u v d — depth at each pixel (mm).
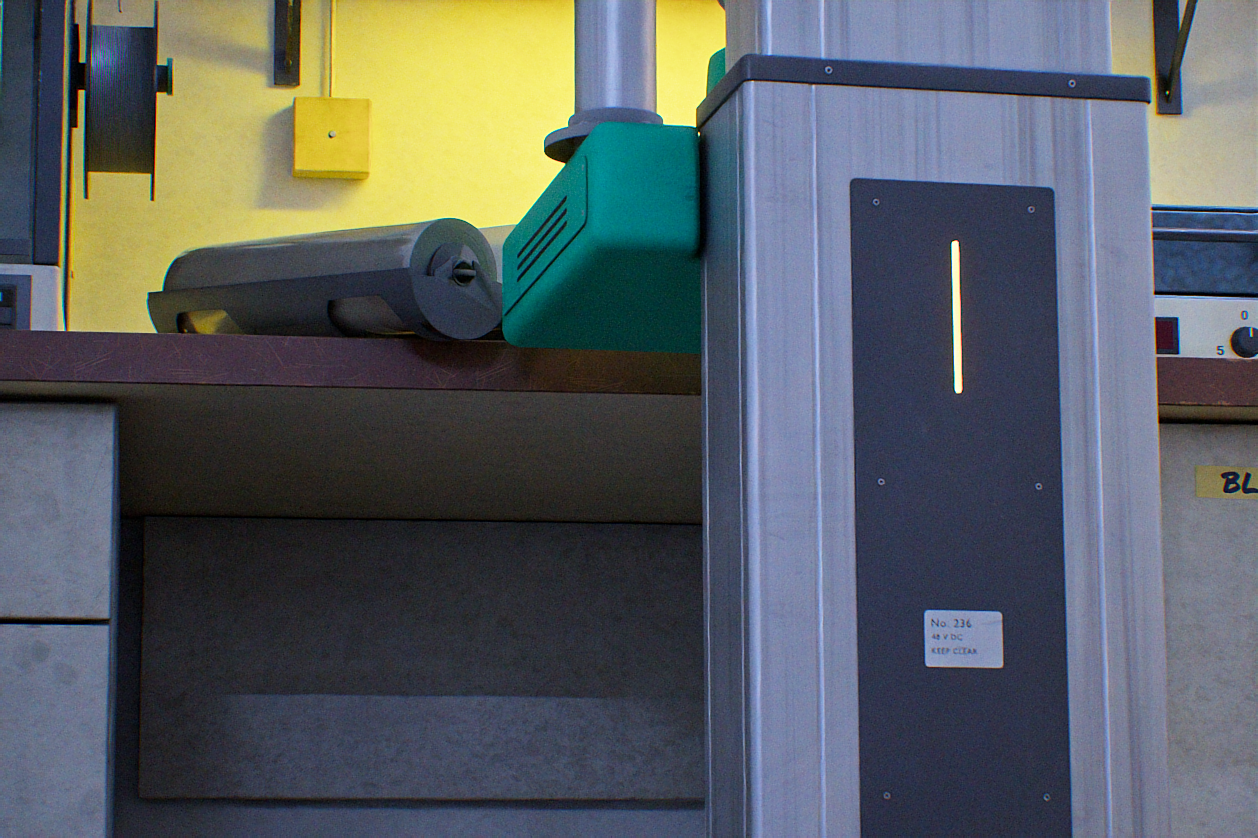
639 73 2168
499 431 2636
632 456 2752
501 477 2850
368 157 3130
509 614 3069
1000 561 2002
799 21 2055
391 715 3038
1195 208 2756
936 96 2048
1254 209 2763
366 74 3170
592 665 3071
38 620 2458
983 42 2078
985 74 2055
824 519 1986
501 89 3186
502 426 2615
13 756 2425
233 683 3023
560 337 2355
